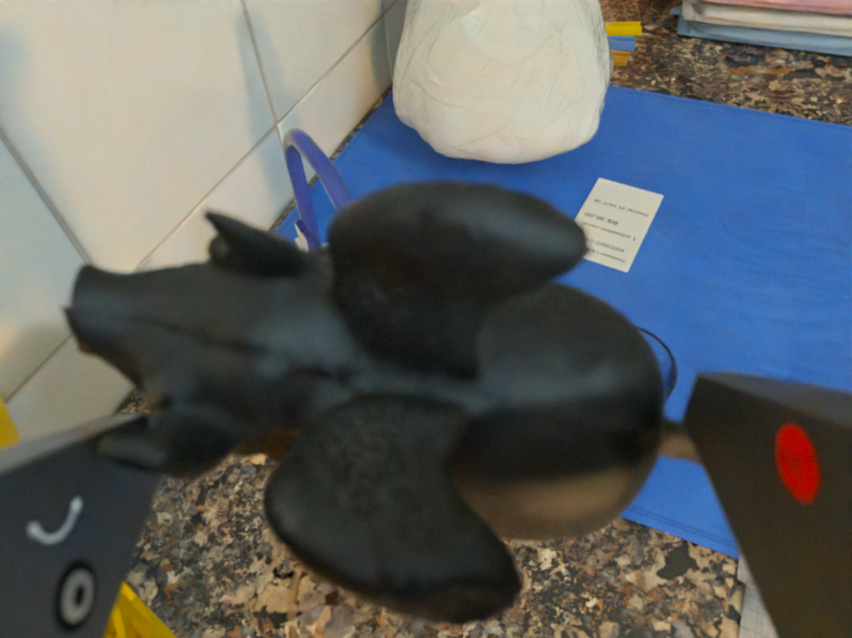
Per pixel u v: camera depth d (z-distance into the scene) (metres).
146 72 0.396
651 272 0.501
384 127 0.645
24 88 0.328
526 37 0.485
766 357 0.445
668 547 0.368
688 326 0.466
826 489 0.063
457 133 0.539
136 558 0.379
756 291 0.483
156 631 0.237
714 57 0.701
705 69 0.686
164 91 0.414
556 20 0.495
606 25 0.737
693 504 0.381
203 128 0.456
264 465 0.414
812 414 0.065
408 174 0.595
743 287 0.487
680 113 0.634
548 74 0.502
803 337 0.454
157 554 0.380
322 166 0.286
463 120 0.529
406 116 0.571
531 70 0.497
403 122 0.584
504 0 0.479
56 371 0.396
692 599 0.349
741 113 0.629
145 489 0.096
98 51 0.361
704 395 0.093
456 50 0.497
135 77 0.390
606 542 0.371
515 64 0.495
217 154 0.477
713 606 0.346
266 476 0.409
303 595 0.361
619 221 0.538
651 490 0.388
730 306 0.476
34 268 0.362
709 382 0.090
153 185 0.427
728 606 0.346
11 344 0.362
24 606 0.068
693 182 0.567
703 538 0.368
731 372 0.093
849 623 0.061
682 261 0.507
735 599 0.348
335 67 0.596
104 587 0.083
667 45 0.722
